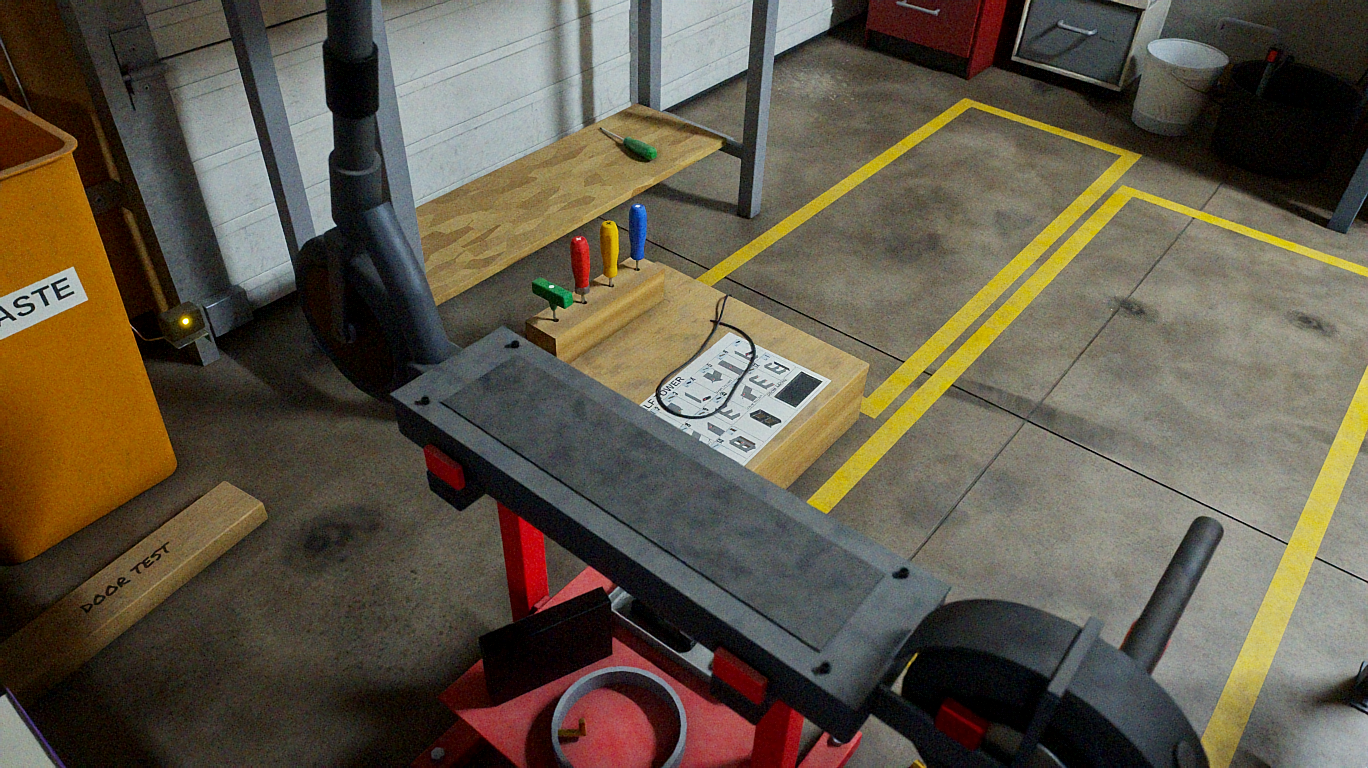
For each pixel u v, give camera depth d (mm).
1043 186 2467
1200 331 2016
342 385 1799
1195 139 2701
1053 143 2653
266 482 1609
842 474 1666
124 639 1373
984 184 2465
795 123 2694
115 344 1424
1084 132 2712
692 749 1066
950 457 1707
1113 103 2866
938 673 757
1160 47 2729
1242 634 1442
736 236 2238
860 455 1703
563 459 945
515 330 1942
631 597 1214
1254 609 1478
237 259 1847
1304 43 2759
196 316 1684
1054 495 1646
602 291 1708
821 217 2315
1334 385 1896
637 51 2483
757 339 1733
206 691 1315
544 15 2189
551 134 2372
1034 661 683
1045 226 2317
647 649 1161
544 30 2208
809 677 771
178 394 1765
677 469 939
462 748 1233
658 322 1761
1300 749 1304
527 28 2166
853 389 1684
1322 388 1888
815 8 3064
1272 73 2585
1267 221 2370
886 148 2598
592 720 1089
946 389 1847
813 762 1235
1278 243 2293
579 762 1050
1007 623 717
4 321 1279
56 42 1502
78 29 1429
